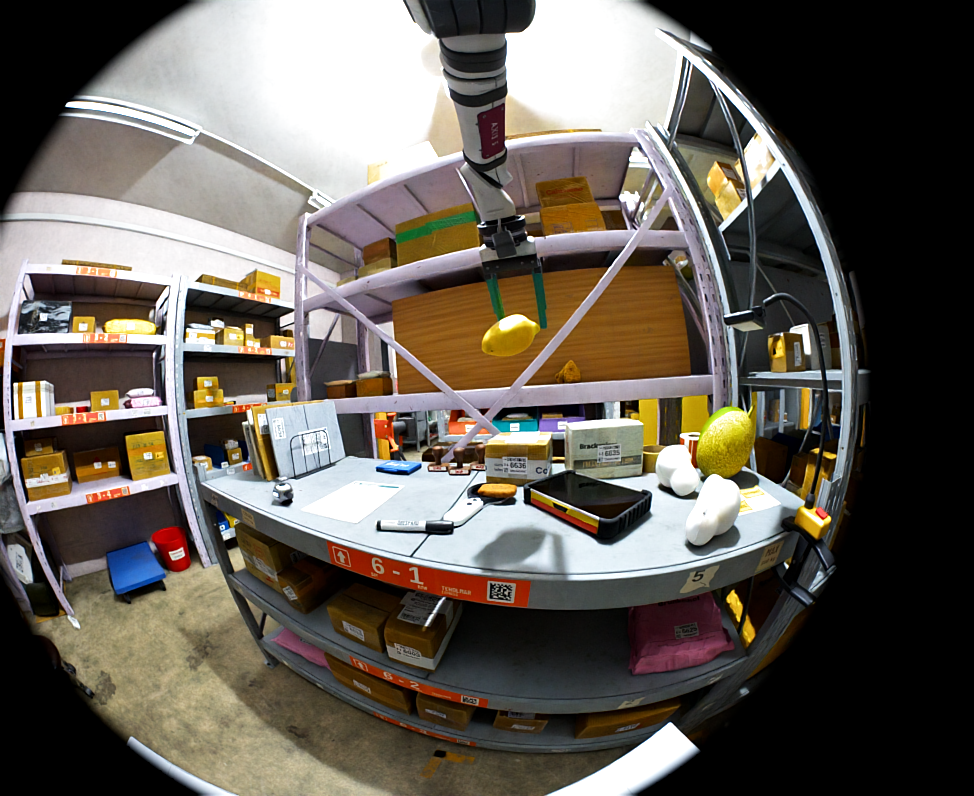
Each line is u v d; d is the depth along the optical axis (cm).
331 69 70.6
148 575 88.4
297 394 115.1
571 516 37.3
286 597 58.6
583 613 46.4
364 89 90.6
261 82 64.9
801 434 34.5
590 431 53.7
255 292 202.3
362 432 157.3
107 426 112.2
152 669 34.9
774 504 15.3
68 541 57.9
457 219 84.6
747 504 20.6
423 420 512.8
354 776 21.6
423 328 101.2
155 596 84.5
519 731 30.7
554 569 27.6
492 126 17.8
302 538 43.9
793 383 18.4
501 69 9.8
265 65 53.5
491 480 62.2
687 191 41.2
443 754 32.8
